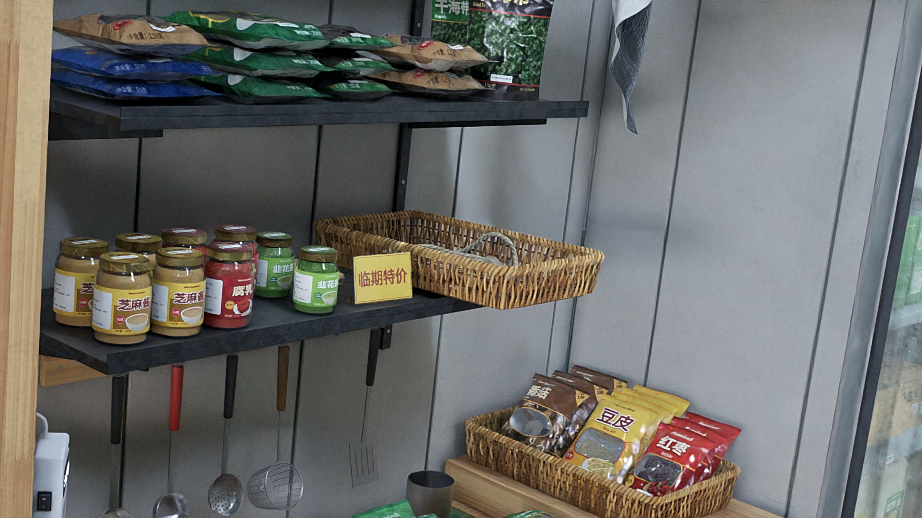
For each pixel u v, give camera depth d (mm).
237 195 2550
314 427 2842
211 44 2055
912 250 3906
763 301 3082
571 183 3315
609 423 3130
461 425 3206
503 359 3269
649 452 3039
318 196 2703
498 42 2588
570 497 2982
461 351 3144
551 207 3274
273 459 2774
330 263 2286
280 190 2625
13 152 1638
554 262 2438
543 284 2435
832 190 2947
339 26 2391
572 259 2476
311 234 2721
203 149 2467
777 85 3009
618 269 3336
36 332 1718
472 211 3061
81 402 2394
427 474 2972
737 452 3163
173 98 2033
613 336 3364
